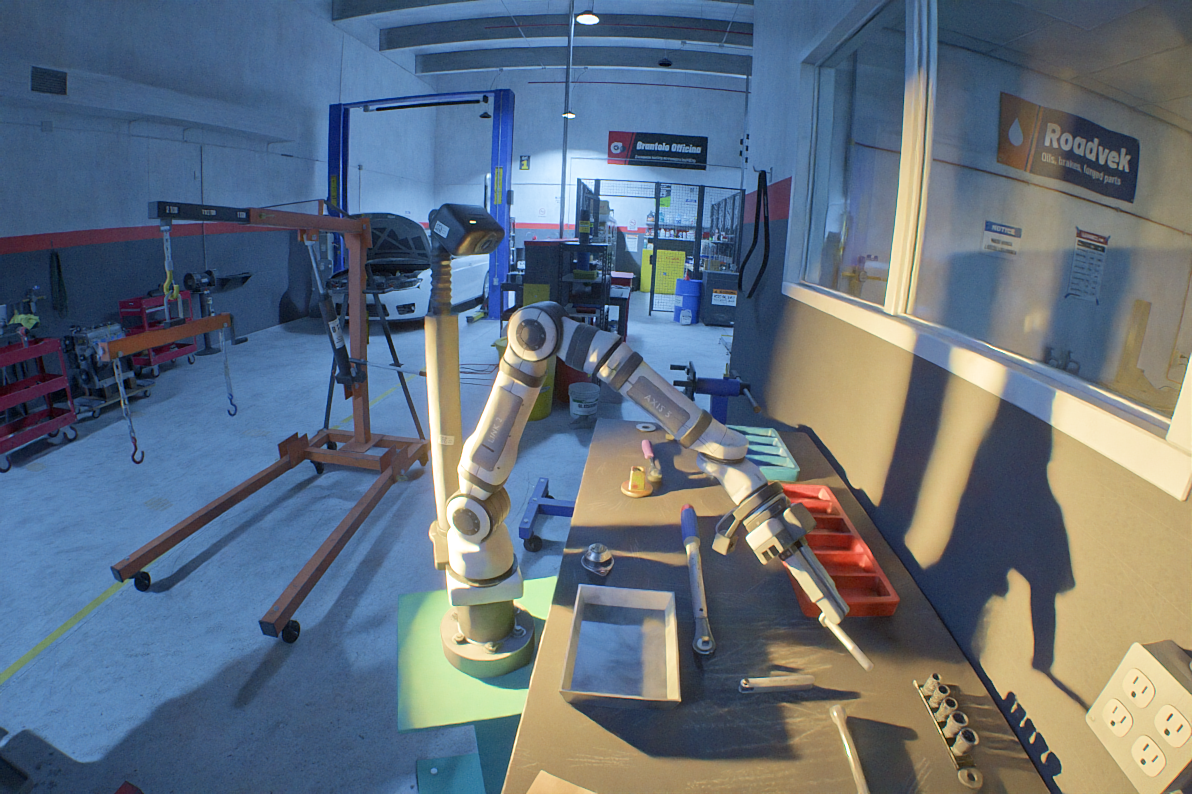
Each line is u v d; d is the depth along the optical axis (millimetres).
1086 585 401
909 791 395
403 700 705
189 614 1588
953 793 381
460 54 10482
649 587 753
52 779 806
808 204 1649
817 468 1183
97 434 3002
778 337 1846
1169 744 223
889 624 653
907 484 852
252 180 6249
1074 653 395
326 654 1556
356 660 1555
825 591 531
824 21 1260
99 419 3276
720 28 8290
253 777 1047
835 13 1154
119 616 1472
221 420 3500
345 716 1323
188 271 5327
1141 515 342
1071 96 1985
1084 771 329
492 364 5424
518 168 12661
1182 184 1987
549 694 547
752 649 624
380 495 2403
